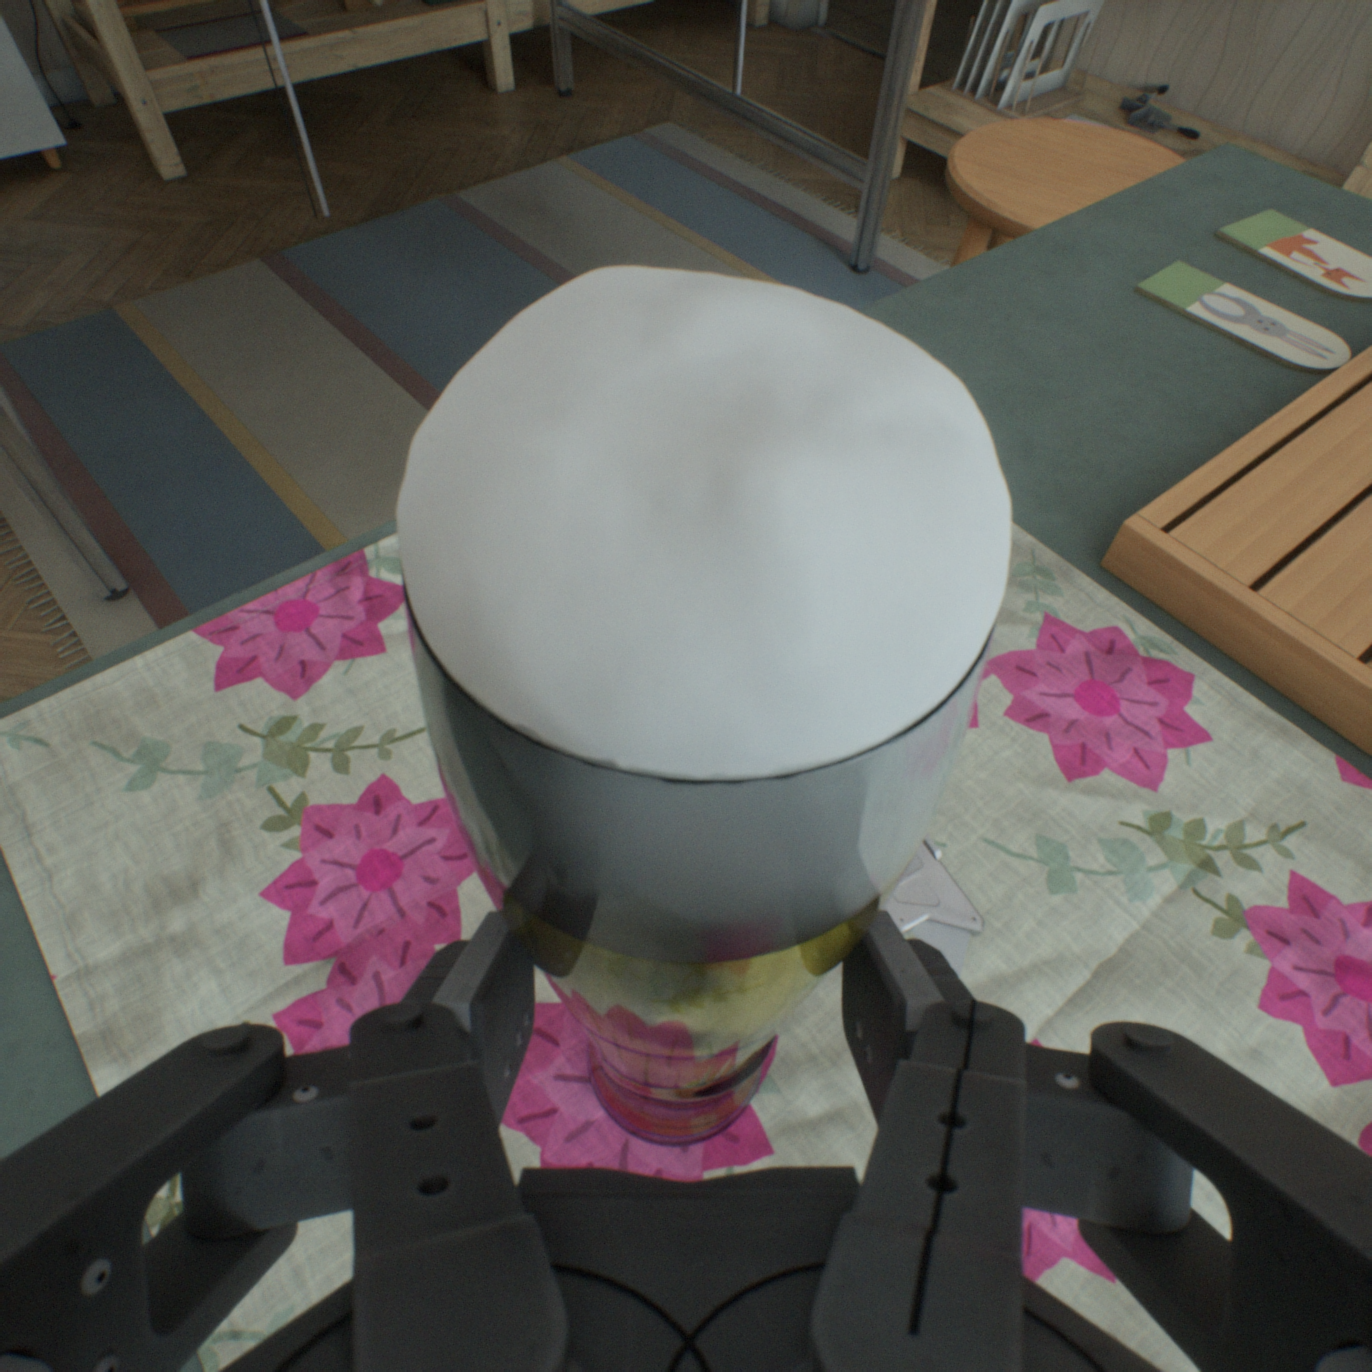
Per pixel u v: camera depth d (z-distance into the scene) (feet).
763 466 0.223
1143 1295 0.300
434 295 6.250
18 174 7.125
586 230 6.866
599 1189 0.254
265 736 1.130
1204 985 0.983
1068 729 1.184
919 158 7.892
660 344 0.265
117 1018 0.920
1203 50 6.894
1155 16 7.029
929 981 0.387
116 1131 0.270
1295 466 1.390
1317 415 1.501
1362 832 1.107
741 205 7.198
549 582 0.234
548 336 0.278
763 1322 0.203
